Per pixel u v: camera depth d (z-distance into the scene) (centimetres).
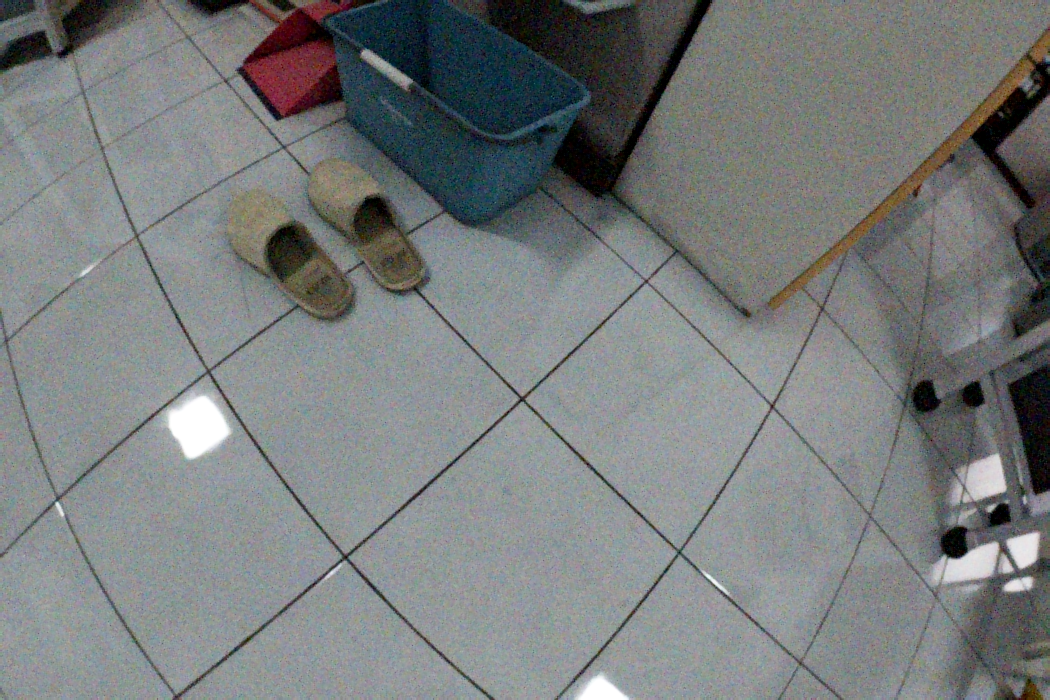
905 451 73.0
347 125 77.2
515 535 53.0
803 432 69.1
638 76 61.6
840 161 49.4
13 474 37.3
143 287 54.9
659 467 61.0
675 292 75.6
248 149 70.2
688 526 57.9
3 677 23.6
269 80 78.8
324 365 57.2
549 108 69.3
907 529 64.9
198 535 43.6
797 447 67.5
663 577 54.0
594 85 68.0
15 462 38.1
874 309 89.1
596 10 49.0
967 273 116.4
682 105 61.7
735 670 49.2
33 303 48.1
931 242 115.5
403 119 63.4
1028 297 134.7
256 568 44.0
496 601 48.9
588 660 47.3
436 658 44.3
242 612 41.1
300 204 67.3
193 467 47.0
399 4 67.9
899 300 94.1
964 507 70.6
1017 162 208.4
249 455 49.7
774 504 62.0
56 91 67.2
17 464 38.2
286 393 54.3
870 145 45.1
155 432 47.3
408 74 82.5
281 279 59.2
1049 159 183.9
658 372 67.8
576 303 70.1
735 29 48.7
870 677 50.4
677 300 75.0
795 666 50.3
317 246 61.7
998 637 56.6
